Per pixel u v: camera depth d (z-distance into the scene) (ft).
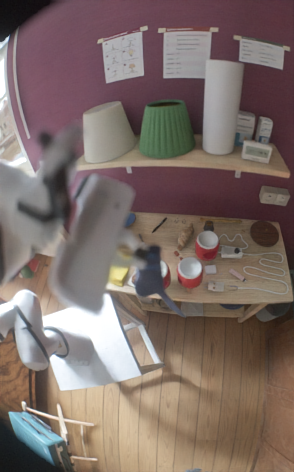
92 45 0.948
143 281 1.086
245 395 3.105
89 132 1.444
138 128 2.002
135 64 1.297
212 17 0.810
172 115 1.418
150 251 0.998
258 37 0.958
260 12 0.645
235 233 3.014
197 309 3.908
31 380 1.920
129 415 2.589
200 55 1.238
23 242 0.644
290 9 0.466
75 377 1.544
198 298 2.351
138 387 3.178
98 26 0.723
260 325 4.296
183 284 2.199
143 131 1.579
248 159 1.699
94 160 1.651
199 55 1.239
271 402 2.431
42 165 0.336
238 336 4.137
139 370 1.804
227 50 1.164
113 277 2.434
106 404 2.680
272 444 1.417
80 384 1.493
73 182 2.701
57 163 0.341
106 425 2.200
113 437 1.949
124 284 2.419
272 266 2.651
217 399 3.074
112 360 1.835
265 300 2.327
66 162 0.380
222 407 2.918
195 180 2.645
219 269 2.618
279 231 3.066
